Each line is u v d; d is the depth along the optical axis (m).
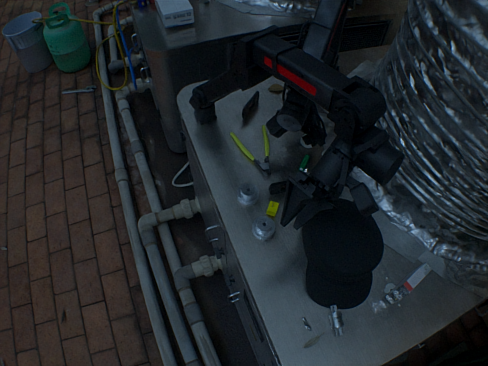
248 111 0.972
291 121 0.725
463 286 0.698
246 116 0.975
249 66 0.597
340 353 0.634
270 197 0.833
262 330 0.746
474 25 0.412
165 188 1.607
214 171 0.873
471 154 0.543
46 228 1.485
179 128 1.539
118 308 1.297
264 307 0.688
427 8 0.513
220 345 1.228
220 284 1.361
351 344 0.643
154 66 1.231
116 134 1.725
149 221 1.395
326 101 0.502
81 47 1.992
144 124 1.831
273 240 0.771
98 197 1.579
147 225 1.384
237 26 1.248
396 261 0.740
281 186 0.812
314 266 0.687
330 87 0.482
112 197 1.579
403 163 0.743
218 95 0.778
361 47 1.486
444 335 1.221
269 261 0.744
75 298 1.310
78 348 1.198
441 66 0.511
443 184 0.659
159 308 1.264
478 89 0.458
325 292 0.682
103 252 1.427
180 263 1.370
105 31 2.382
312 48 0.665
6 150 1.744
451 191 0.652
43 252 1.416
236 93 1.033
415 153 0.691
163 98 1.374
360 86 0.481
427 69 0.556
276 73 0.556
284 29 1.269
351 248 0.632
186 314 1.192
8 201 1.558
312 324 0.668
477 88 0.459
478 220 0.652
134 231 1.420
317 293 0.687
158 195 1.586
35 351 1.175
